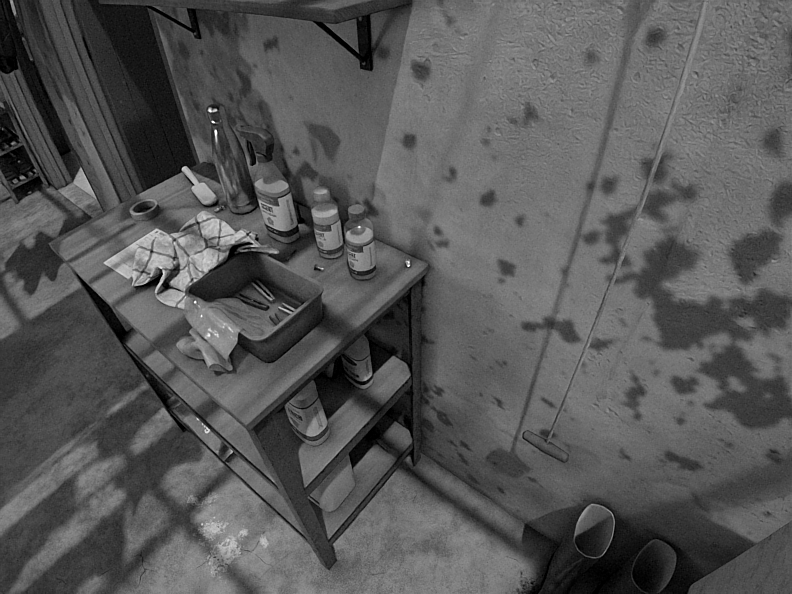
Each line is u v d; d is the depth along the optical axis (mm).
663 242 609
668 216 584
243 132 855
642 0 457
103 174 2029
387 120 791
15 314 2085
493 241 803
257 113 1013
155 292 856
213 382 733
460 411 1224
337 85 815
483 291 893
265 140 832
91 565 1285
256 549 1336
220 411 1103
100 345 1931
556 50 549
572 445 1002
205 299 819
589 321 772
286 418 1086
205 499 1447
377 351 1227
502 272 832
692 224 569
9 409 1690
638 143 555
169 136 2090
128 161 2021
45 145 2766
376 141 838
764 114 446
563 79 566
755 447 694
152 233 1037
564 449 1030
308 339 795
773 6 380
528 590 1239
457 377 1135
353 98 810
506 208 744
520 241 765
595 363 819
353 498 1287
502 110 646
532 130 636
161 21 1033
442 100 699
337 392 1136
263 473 990
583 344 811
